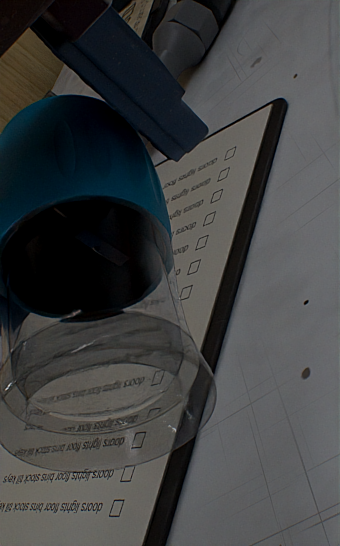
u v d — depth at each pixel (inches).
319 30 16.68
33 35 35.14
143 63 5.74
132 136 6.85
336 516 8.91
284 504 9.65
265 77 17.47
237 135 16.44
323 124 14.27
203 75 20.63
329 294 11.35
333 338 10.73
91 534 12.22
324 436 9.80
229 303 13.11
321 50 16.06
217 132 17.47
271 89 16.86
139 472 12.19
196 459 11.55
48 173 6.08
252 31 19.71
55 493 13.82
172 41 20.49
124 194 6.06
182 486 11.44
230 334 12.75
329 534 8.83
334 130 13.85
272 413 10.83
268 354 11.66
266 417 10.88
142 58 5.71
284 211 13.61
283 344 11.52
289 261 12.63
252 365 11.81
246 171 15.19
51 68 35.19
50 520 13.43
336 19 16.35
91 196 5.91
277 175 14.52
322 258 11.98
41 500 14.07
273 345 11.69
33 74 34.26
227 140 16.69
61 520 13.15
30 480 14.84
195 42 20.58
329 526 8.90
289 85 16.29
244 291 13.16
